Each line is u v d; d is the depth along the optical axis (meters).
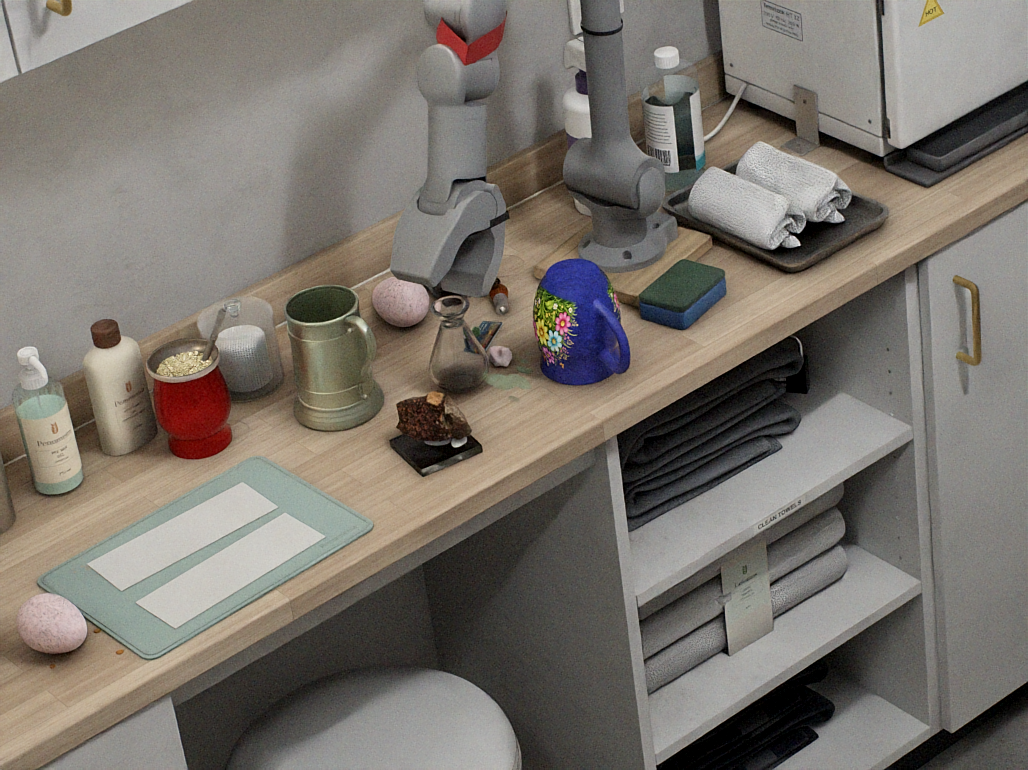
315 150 3.414
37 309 3.238
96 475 3.223
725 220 3.466
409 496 3.117
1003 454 3.724
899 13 3.451
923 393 3.604
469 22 3.086
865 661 3.927
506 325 3.390
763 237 3.423
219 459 3.221
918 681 3.848
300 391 3.245
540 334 3.246
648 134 3.583
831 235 3.469
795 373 3.591
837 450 3.589
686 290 3.347
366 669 3.496
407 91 3.473
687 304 3.323
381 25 3.411
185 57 3.245
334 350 3.197
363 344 3.230
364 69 3.418
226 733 3.631
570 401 3.238
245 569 3.032
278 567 3.030
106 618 2.991
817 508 3.658
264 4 3.290
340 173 3.451
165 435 3.275
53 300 3.247
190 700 3.571
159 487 3.188
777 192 3.496
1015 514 3.789
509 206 3.624
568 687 3.578
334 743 3.365
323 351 3.196
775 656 3.647
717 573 3.588
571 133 3.531
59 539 3.126
